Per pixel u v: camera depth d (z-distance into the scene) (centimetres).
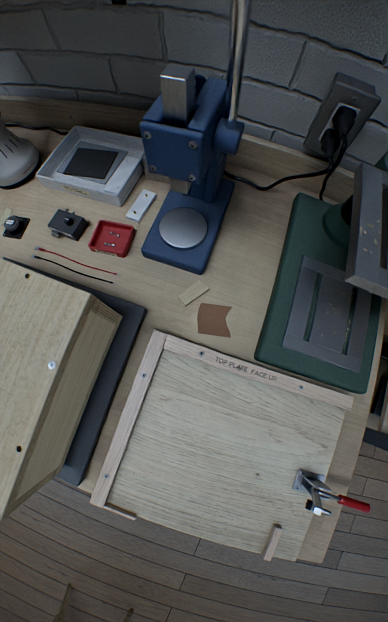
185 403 33.0
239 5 8.9
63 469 30.4
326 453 31.2
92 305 23.5
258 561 99.7
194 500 29.8
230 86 14.7
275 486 30.2
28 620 89.7
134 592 95.6
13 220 39.5
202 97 23.0
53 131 47.6
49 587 94.9
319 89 28.5
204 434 32.0
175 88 14.9
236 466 31.0
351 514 104.3
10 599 92.2
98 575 97.5
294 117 34.3
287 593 94.9
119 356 34.3
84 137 46.0
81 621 90.8
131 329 35.1
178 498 29.9
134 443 31.7
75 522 104.0
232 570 98.7
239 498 29.9
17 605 91.6
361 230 19.1
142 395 32.1
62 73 37.7
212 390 33.4
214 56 29.2
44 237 40.9
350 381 32.2
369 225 19.3
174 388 33.5
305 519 28.9
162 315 37.7
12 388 20.1
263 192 43.2
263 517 29.2
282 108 33.6
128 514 28.6
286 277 35.8
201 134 17.3
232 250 40.3
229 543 28.3
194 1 22.8
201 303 37.6
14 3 26.1
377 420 72.1
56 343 21.1
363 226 19.2
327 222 36.7
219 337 36.9
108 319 29.0
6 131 36.0
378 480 108.2
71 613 91.8
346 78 24.7
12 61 36.5
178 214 37.3
